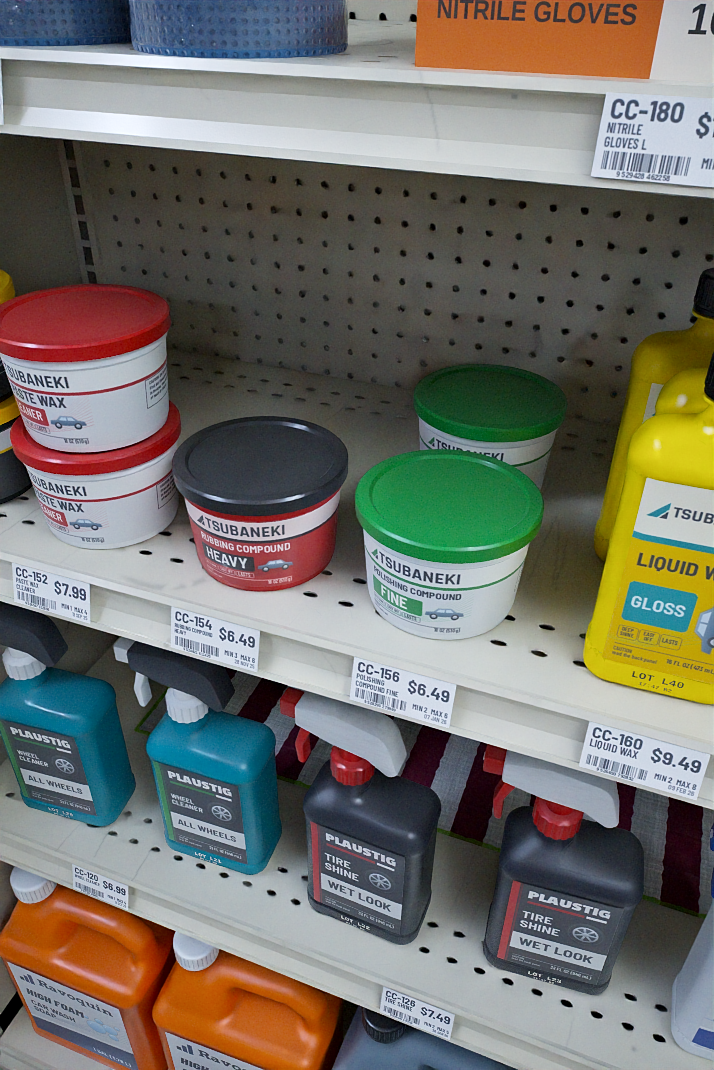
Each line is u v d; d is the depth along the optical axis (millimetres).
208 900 769
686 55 326
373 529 473
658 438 392
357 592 543
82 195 814
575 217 666
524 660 492
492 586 483
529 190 667
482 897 775
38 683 761
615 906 620
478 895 777
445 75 337
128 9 404
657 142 316
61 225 825
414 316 762
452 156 349
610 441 719
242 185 753
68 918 870
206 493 496
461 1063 751
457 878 791
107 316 526
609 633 456
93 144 785
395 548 466
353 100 357
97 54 385
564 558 577
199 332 858
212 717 736
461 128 346
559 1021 685
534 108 333
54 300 549
